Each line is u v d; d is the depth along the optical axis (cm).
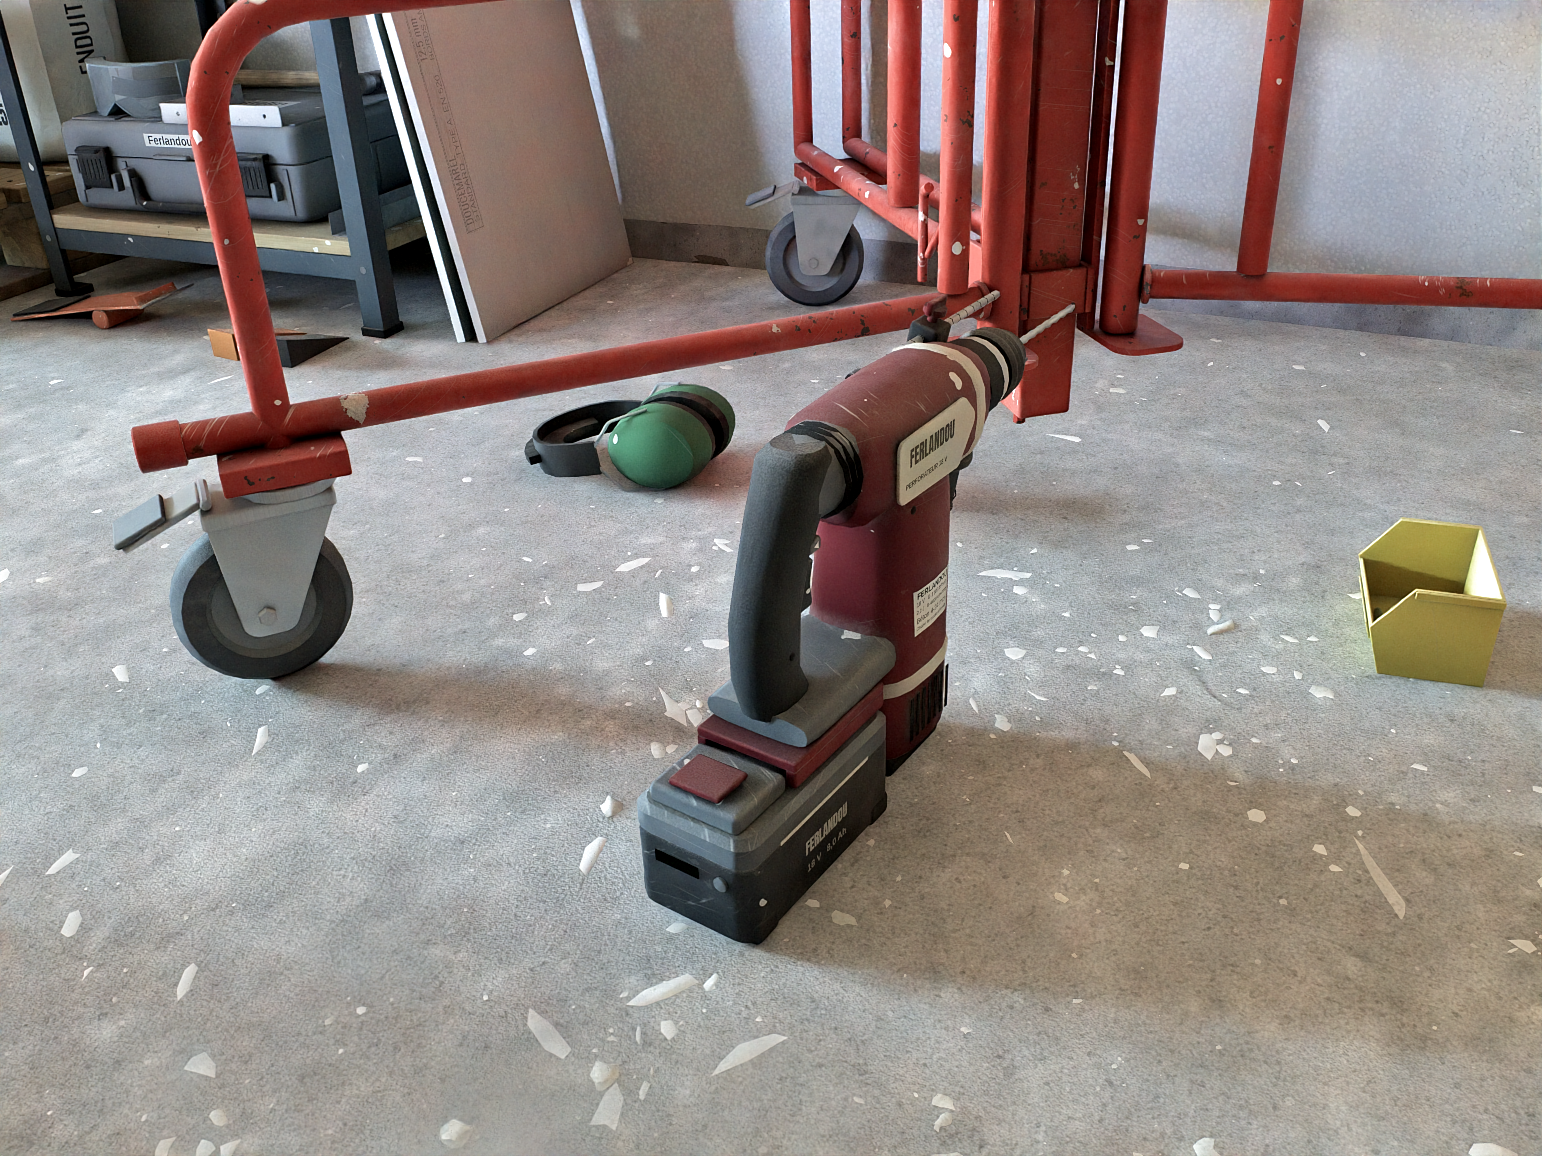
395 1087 64.1
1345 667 93.4
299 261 164.9
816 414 71.9
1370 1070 62.9
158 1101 63.7
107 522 120.9
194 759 88.3
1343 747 85.3
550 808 82.7
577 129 176.6
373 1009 68.6
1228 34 146.5
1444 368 143.9
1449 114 140.9
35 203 180.1
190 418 143.0
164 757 88.6
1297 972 68.6
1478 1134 59.5
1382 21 139.6
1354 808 79.9
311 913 75.0
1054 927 72.2
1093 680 93.1
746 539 69.1
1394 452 125.0
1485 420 131.0
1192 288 109.4
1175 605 101.7
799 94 160.4
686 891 72.3
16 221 185.9
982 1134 60.8
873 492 71.6
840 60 166.5
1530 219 142.2
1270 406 135.8
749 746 72.8
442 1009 68.5
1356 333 154.5
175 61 173.3
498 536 115.7
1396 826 78.4
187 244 171.8
